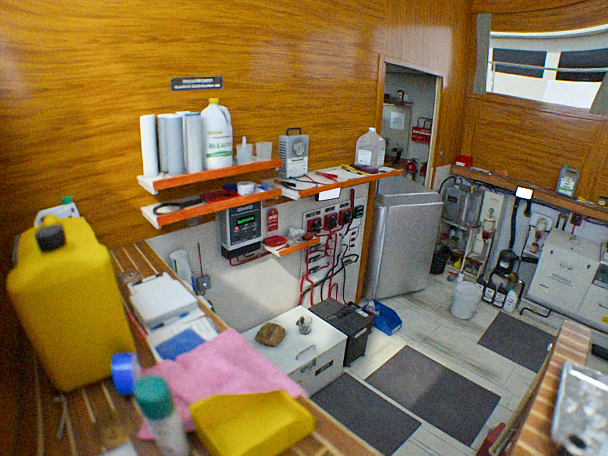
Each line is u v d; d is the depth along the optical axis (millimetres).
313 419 614
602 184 2370
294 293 2270
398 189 2699
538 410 631
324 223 2205
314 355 1835
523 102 2737
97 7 940
